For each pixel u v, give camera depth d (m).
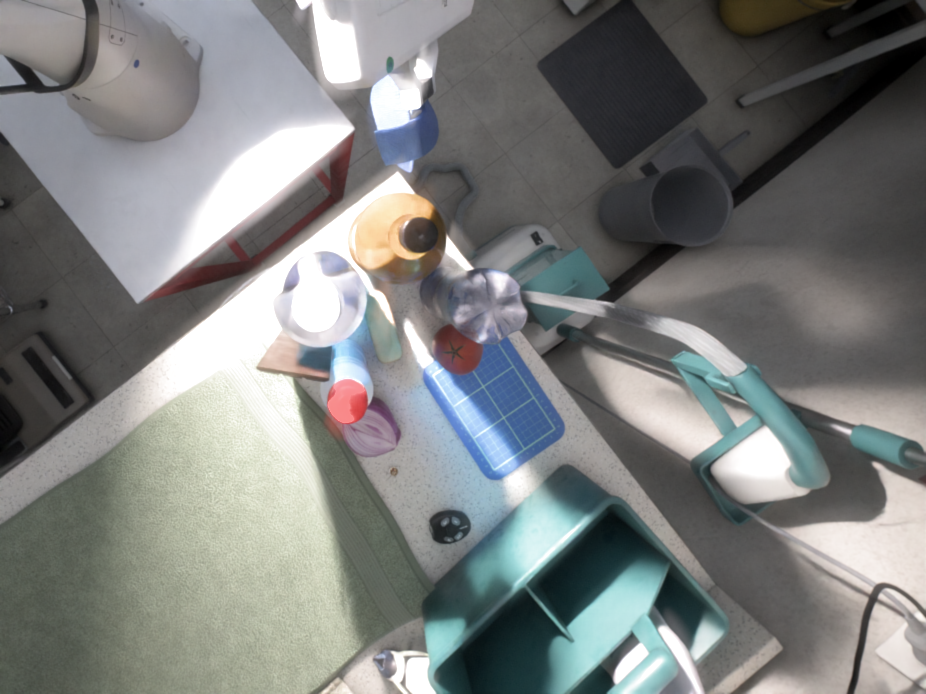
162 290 0.592
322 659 0.558
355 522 0.564
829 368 0.745
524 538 0.517
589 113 1.495
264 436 0.569
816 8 1.273
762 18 1.401
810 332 0.829
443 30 0.357
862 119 1.339
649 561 0.487
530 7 1.513
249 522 0.566
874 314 0.773
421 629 0.565
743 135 1.436
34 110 0.565
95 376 1.465
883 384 0.666
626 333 1.199
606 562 0.520
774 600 0.540
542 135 1.497
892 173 1.048
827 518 0.574
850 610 0.487
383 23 0.286
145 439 0.568
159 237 0.559
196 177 0.562
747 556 0.597
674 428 0.845
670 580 0.537
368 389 0.447
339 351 0.519
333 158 0.721
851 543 0.536
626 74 1.500
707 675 0.498
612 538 0.537
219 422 0.570
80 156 0.563
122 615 0.561
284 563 0.564
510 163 1.493
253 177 0.562
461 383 0.573
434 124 0.425
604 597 0.491
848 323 0.792
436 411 0.575
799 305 0.899
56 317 1.472
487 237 1.484
